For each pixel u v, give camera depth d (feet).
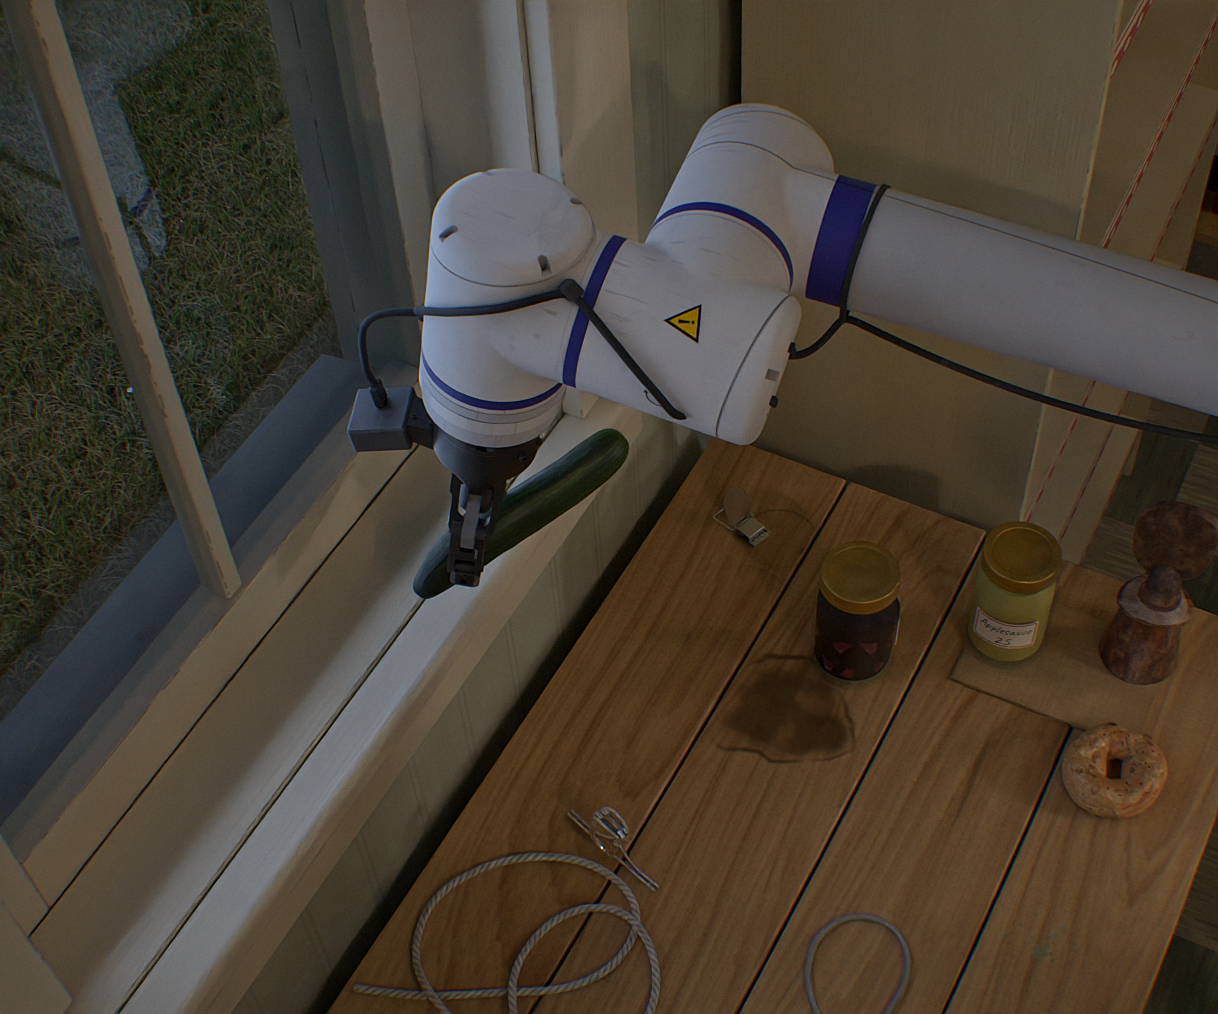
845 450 5.942
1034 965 4.579
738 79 5.186
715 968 4.620
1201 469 9.482
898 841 4.848
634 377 3.466
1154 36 6.097
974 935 4.649
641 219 4.887
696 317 3.419
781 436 6.055
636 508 5.698
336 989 4.815
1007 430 5.486
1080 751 4.891
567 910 4.730
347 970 4.840
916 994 4.543
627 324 3.427
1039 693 5.134
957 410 5.534
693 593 5.449
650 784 5.005
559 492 4.307
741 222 3.586
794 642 5.311
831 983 4.576
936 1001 4.527
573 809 4.960
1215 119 7.434
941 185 4.913
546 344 3.480
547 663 5.448
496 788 5.015
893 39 4.630
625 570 5.520
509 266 3.382
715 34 4.900
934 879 4.765
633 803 4.966
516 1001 4.540
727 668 5.259
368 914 4.840
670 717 5.152
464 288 3.437
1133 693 5.118
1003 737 5.056
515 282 3.392
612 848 4.733
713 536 5.595
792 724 5.115
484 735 5.174
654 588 5.468
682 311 3.423
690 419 3.510
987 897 4.720
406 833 4.889
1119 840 4.814
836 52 4.757
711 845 4.867
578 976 4.620
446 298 3.497
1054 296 3.589
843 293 3.712
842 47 4.734
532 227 3.451
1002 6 4.385
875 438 5.823
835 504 5.705
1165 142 7.242
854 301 3.733
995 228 3.654
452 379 3.653
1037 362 3.717
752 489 5.718
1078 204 4.718
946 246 3.629
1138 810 4.811
